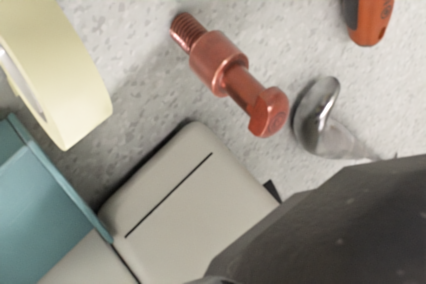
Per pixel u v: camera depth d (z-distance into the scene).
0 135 0.292
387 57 0.487
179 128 0.388
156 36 0.340
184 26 0.335
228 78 0.317
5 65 0.274
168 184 0.364
